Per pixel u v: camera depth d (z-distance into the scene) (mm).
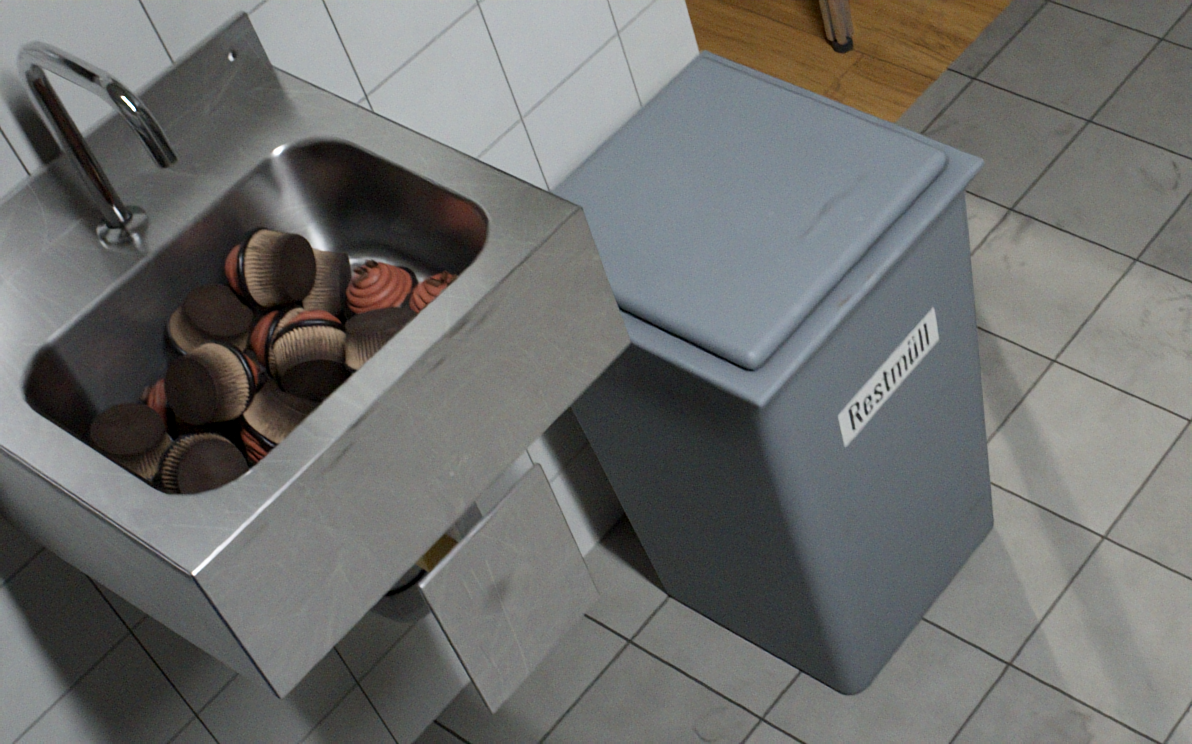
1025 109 2803
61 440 1415
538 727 2203
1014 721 2137
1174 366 2449
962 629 2225
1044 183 2696
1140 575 2246
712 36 3000
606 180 1908
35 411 1437
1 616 1665
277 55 1697
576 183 1910
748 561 2055
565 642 2277
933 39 2932
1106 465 2358
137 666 1818
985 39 2918
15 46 1483
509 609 1605
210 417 1485
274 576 1380
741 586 2125
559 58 2000
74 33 1522
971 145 2765
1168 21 2896
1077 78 2835
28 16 1483
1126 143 2731
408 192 1593
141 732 1852
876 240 1829
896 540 2094
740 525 1992
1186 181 2666
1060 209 2659
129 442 1496
